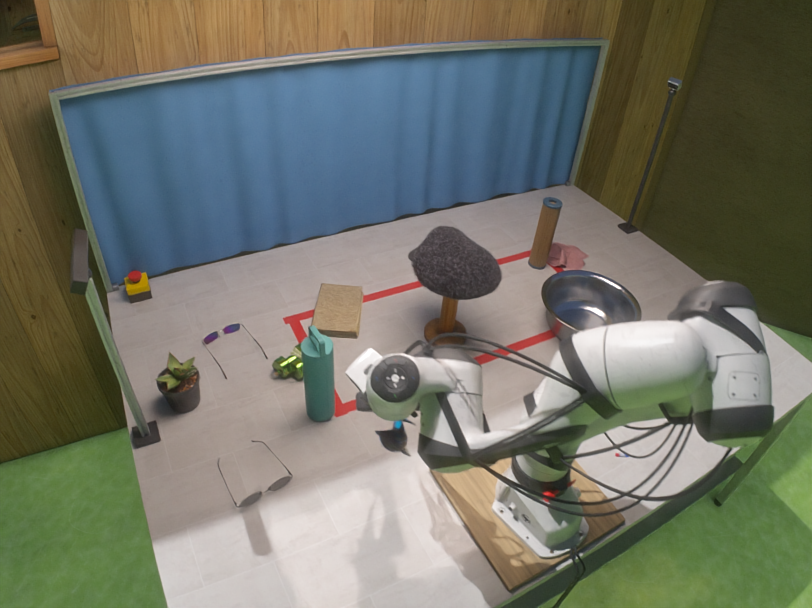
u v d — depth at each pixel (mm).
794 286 2705
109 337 1018
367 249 1877
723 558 1805
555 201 1725
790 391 1460
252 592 974
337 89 1630
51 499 1824
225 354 1454
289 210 1792
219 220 1702
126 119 1384
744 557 1805
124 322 1520
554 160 2267
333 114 1669
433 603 983
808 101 2205
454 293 1321
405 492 1171
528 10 1831
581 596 1704
